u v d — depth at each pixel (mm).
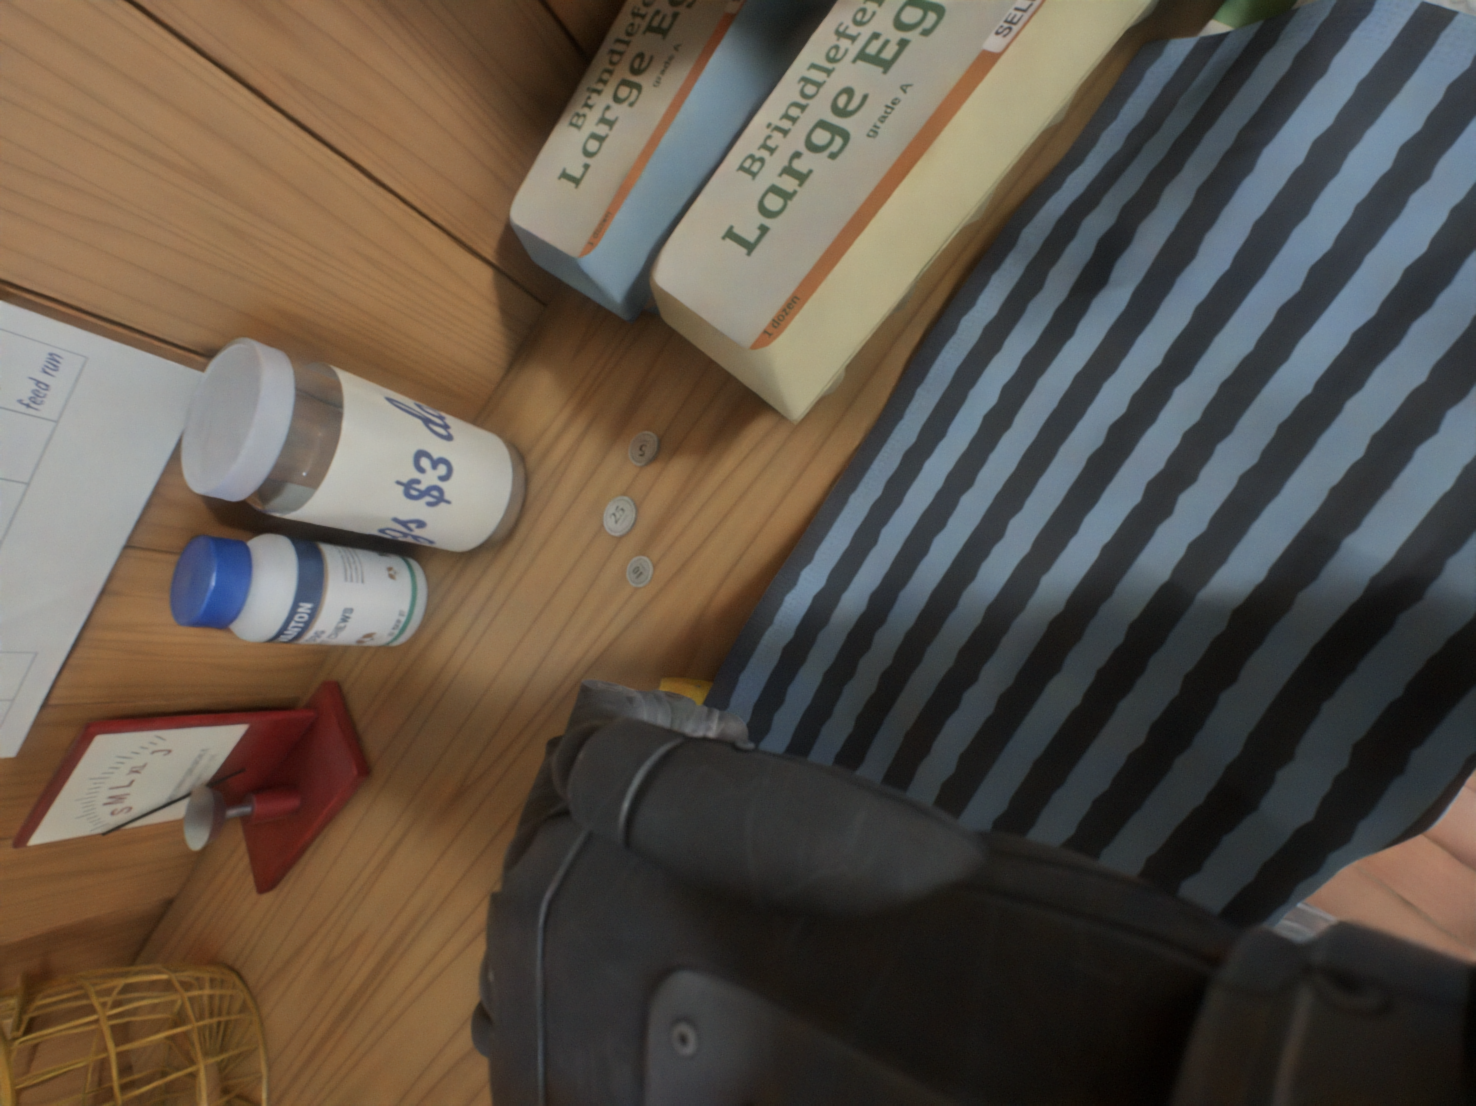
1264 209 194
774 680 255
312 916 419
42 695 339
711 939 62
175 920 514
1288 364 197
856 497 268
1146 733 201
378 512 311
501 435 403
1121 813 201
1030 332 240
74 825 371
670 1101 58
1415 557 175
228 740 398
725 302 237
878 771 242
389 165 299
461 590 397
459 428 347
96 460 288
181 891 517
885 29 221
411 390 378
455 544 366
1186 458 207
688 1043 57
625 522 333
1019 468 236
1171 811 194
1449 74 180
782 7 267
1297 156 190
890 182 210
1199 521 204
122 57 225
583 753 78
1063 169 246
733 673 252
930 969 51
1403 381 183
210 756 398
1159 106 228
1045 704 217
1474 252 175
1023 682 222
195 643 390
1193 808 190
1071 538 224
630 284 297
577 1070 67
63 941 473
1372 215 185
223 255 279
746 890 62
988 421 244
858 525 265
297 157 275
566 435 371
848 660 256
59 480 284
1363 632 180
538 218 308
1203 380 209
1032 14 194
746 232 238
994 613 232
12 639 313
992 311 249
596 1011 65
